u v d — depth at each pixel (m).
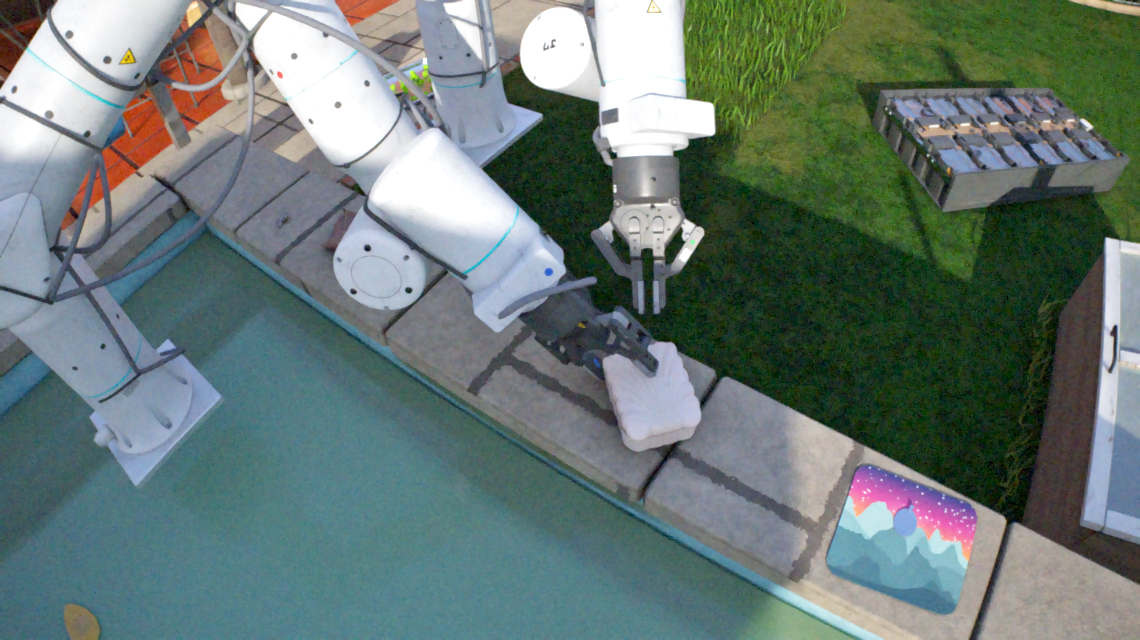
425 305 0.894
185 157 1.224
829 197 1.924
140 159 2.409
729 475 0.703
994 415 1.380
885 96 2.049
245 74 2.613
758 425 0.741
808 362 1.531
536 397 0.786
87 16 0.415
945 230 1.809
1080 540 0.909
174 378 0.772
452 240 0.590
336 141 0.633
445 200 0.571
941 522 0.633
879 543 0.628
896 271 1.708
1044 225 1.810
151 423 0.726
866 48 2.599
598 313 0.687
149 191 1.156
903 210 1.874
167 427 0.751
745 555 0.648
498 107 1.094
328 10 0.576
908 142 1.974
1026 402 1.392
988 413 1.386
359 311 0.895
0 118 0.415
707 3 2.917
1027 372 1.446
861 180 1.975
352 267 0.620
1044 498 1.120
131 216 1.106
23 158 0.427
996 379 1.447
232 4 0.535
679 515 0.682
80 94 0.435
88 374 0.625
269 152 1.191
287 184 1.115
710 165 2.049
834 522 0.653
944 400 1.425
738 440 0.730
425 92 2.420
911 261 1.730
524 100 2.371
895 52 2.583
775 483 0.691
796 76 2.420
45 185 0.449
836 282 1.694
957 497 0.652
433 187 0.563
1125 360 1.058
